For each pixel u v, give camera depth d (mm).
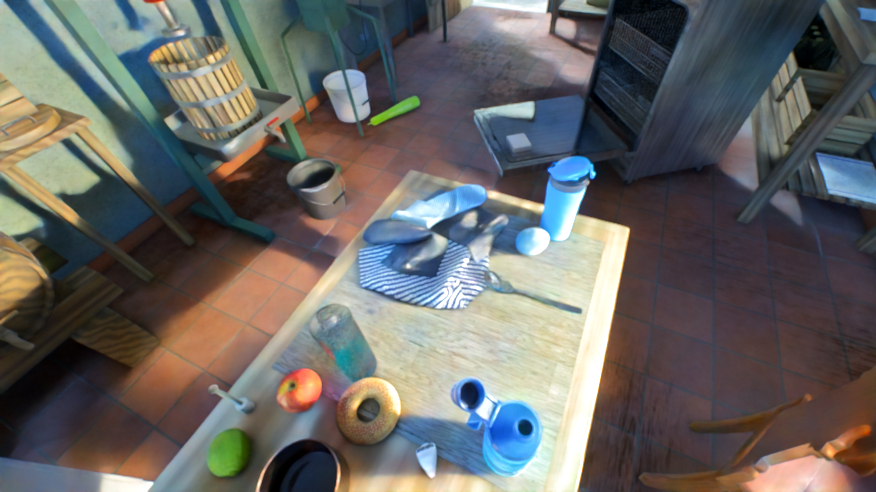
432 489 517
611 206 1982
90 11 1511
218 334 1579
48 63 1445
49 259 1453
